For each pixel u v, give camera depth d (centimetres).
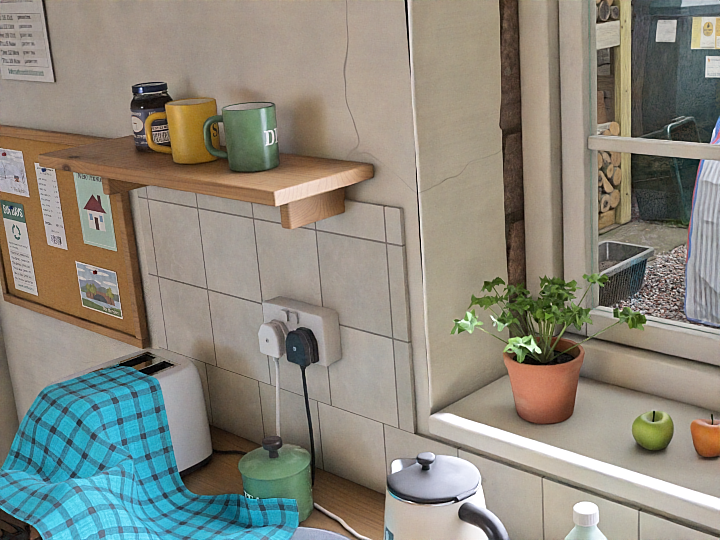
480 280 169.4
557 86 166.5
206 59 180.7
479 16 159.0
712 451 144.1
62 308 235.7
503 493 157.7
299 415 187.1
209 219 190.4
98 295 223.2
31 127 227.4
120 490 165.1
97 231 216.8
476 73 160.6
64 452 172.2
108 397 175.1
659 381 164.7
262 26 168.9
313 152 168.6
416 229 157.2
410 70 158.3
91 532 153.2
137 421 178.3
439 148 157.2
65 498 154.9
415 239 157.9
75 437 172.2
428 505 130.8
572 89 164.9
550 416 157.9
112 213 211.3
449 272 163.6
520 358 147.4
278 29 166.6
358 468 179.6
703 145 153.7
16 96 228.4
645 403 163.1
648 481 140.5
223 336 196.8
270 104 161.6
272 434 194.2
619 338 170.8
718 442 143.4
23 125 229.8
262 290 185.1
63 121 218.0
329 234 169.4
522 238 176.2
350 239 166.4
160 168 167.5
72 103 213.7
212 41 178.4
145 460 178.8
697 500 135.1
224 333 196.4
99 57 202.9
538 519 154.2
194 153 167.9
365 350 170.7
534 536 155.7
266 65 170.8
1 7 221.8
